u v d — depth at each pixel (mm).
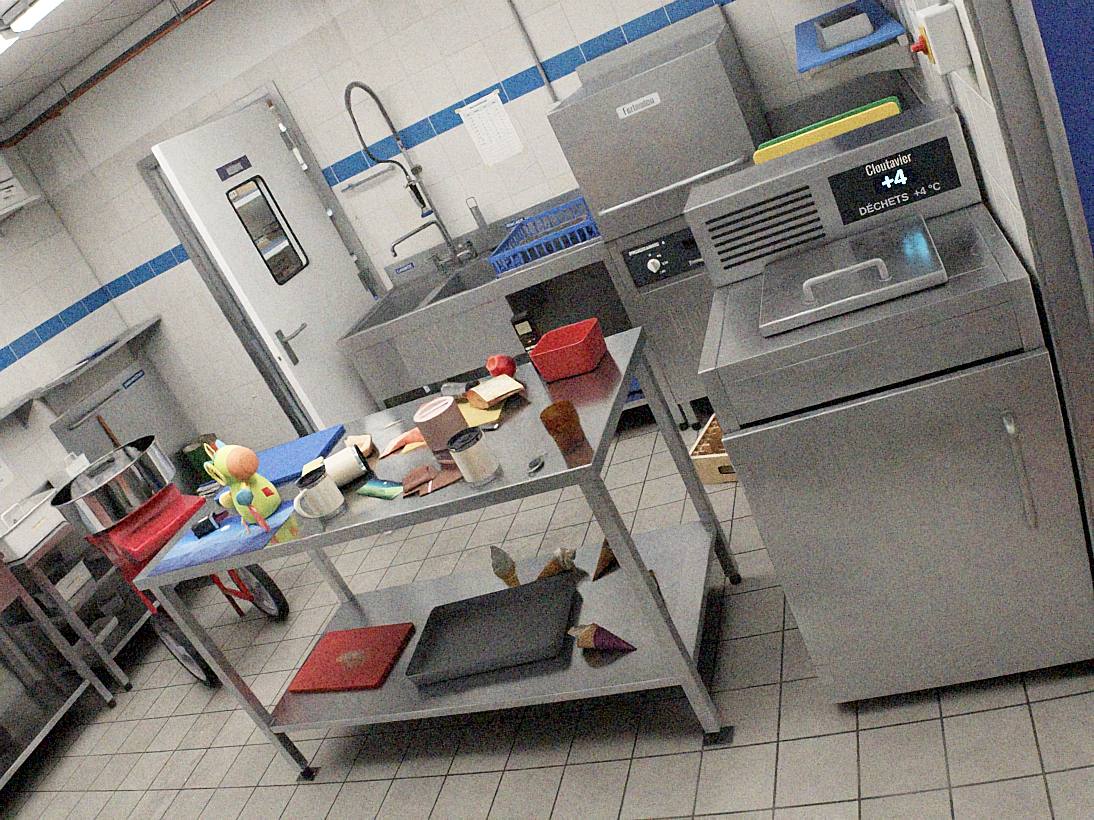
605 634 2296
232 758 3062
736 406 1748
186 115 4344
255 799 2793
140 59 4249
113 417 4880
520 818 2244
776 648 2378
